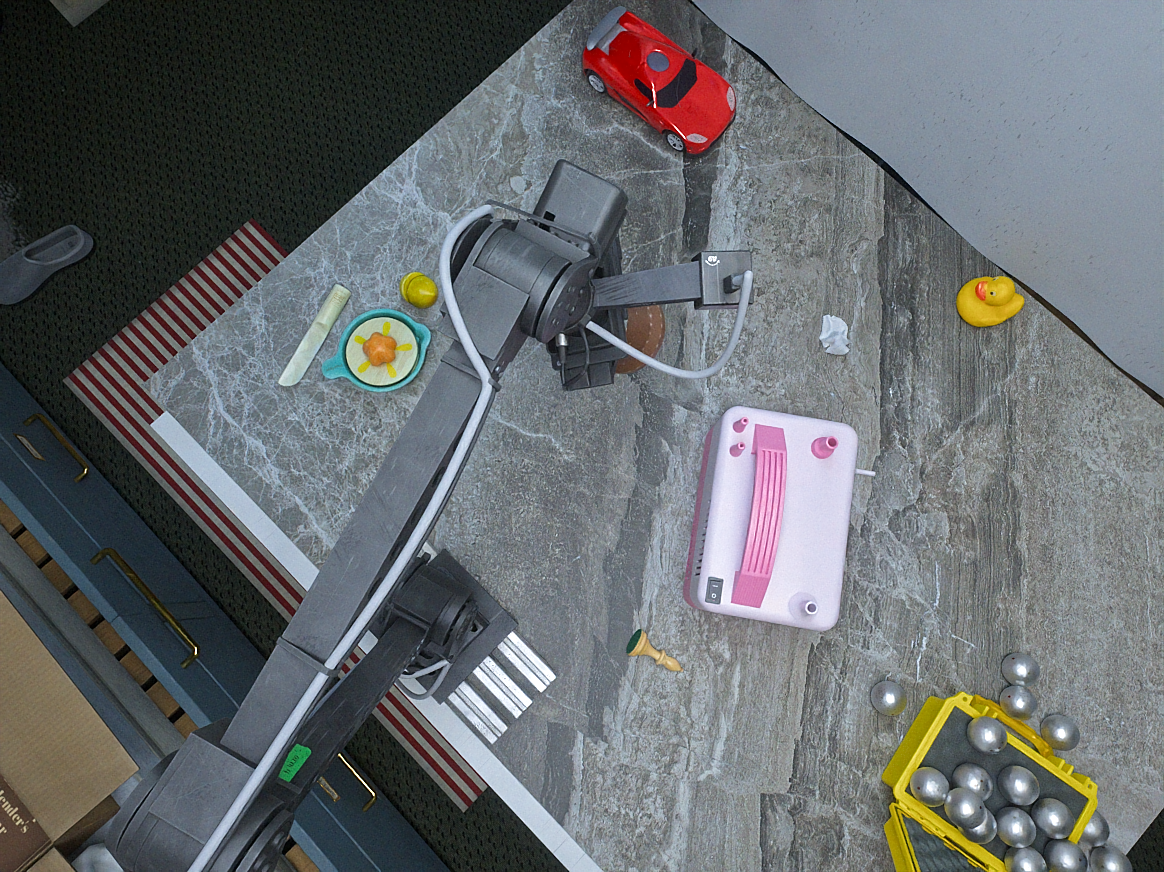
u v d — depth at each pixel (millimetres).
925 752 960
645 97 1129
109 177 2018
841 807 1011
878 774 1018
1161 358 1051
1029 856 909
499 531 1069
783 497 886
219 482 1080
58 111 2049
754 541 885
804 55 1116
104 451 1894
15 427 1650
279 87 2067
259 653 1756
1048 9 818
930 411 1104
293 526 1067
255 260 1978
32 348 1937
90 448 1895
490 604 1016
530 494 1078
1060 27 821
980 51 915
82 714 1080
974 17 888
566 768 1016
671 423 1097
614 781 1014
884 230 1151
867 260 1143
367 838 1491
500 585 1056
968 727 952
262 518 1072
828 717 1030
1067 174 939
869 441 1095
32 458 1600
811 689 1036
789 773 1017
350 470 1081
